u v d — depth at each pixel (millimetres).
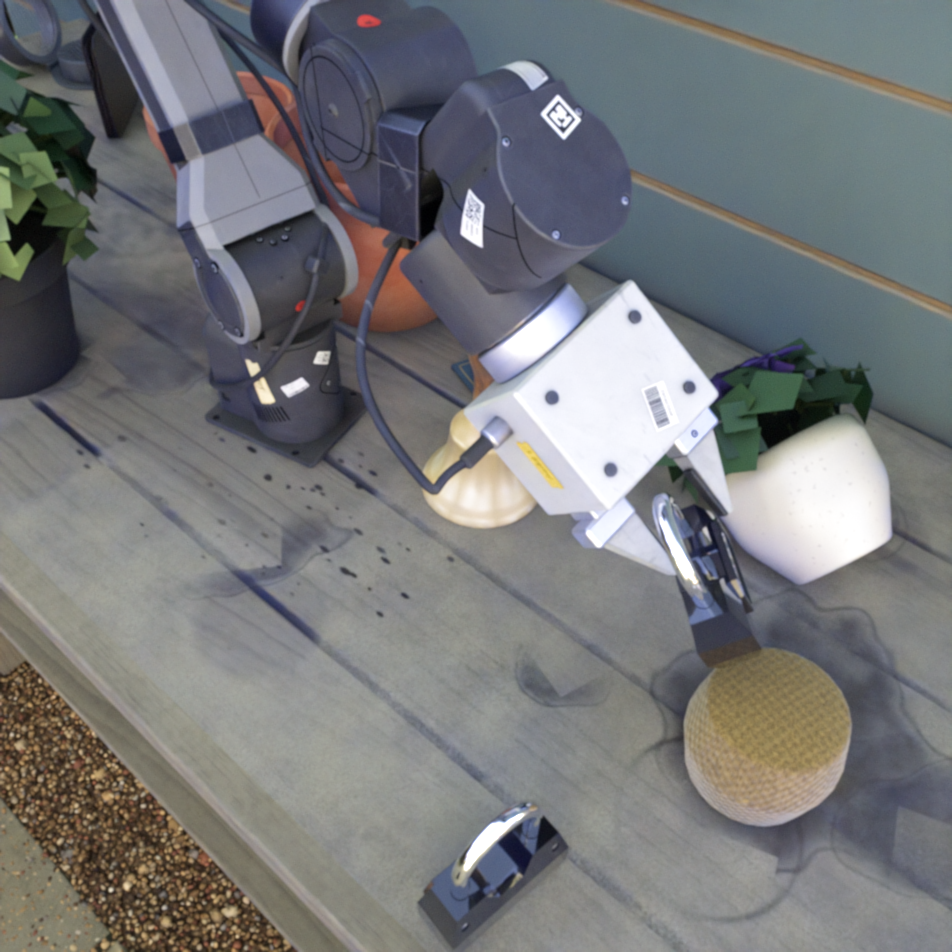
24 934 1240
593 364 391
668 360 405
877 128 578
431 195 409
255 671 521
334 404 636
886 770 490
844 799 479
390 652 532
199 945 1235
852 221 623
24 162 541
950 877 453
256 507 604
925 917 440
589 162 338
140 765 1068
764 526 527
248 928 1257
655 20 638
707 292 736
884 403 683
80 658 525
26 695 1487
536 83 333
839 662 535
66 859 1307
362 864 450
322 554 579
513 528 597
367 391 399
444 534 593
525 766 487
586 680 523
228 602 553
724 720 434
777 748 423
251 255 537
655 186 716
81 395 673
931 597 568
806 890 447
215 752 488
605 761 490
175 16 513
